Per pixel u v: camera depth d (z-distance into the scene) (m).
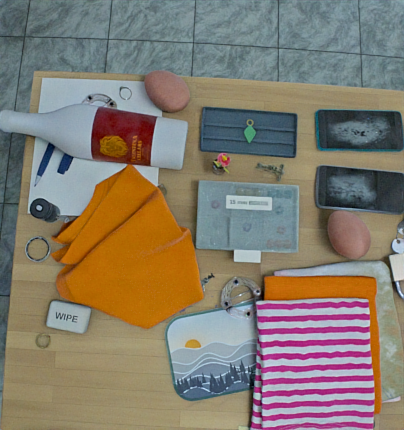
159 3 1.682
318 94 0.712
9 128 0.635
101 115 0.614
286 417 0.622
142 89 0.703
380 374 0.630
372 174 0.686
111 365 0.647
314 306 0.631
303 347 0.621
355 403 0.624
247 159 0.694
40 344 0.649
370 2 1.703
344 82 1.651
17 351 0.646
